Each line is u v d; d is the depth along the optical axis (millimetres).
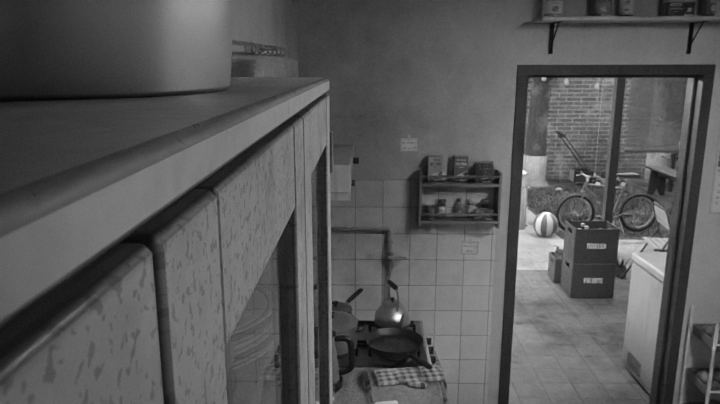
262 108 275
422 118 3258
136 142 136
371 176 3334
